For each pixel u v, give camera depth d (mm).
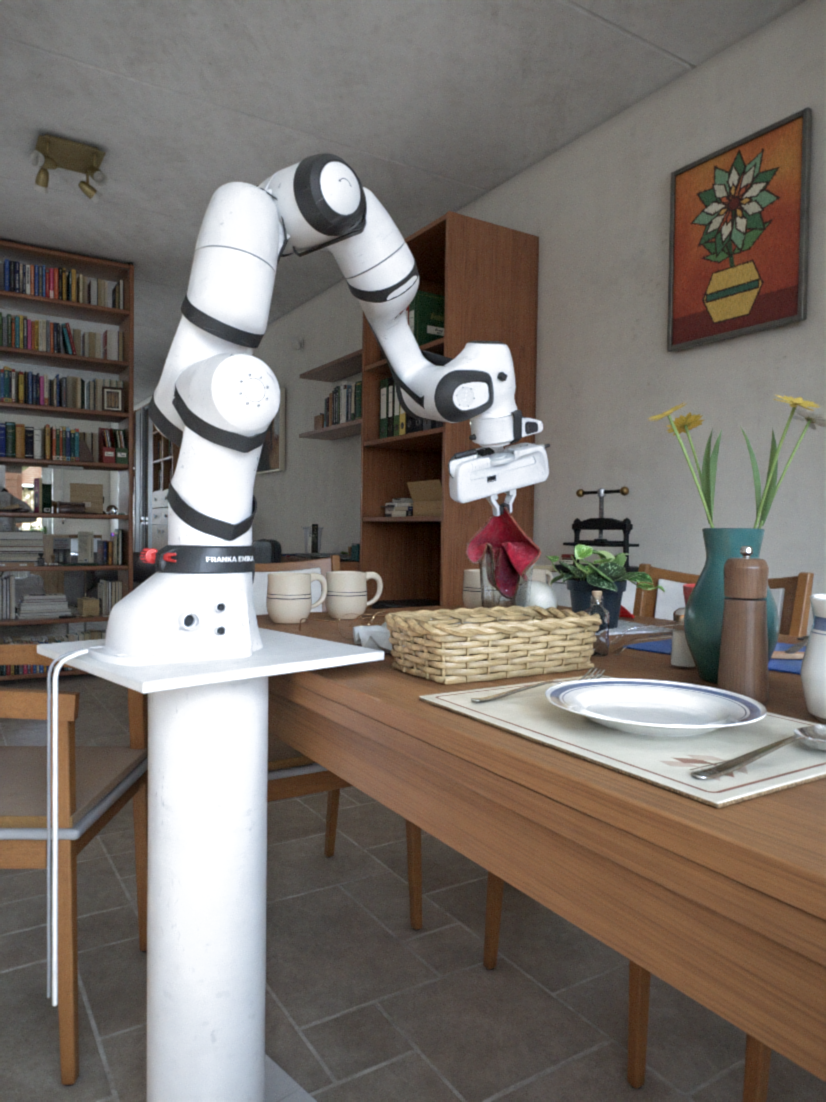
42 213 4103
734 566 860
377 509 3897
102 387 4831
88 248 4609
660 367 2877
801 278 2363
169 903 974
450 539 3247
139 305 5778
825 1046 448
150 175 3642
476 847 738
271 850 2250
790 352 2439
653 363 2905
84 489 4868
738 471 2599
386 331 1309
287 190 1037
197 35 2602
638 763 618
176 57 2726
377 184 3702
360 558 3866
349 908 1912
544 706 817
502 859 704
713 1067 1359
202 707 962
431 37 2595
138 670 866
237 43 2642
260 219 1008
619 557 1521
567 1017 1493
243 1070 1005
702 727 659
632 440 2994
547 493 3413
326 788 1688
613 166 3074
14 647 1681
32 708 1261
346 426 4548
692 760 629
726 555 970
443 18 2498
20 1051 1374
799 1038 461
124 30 2582
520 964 1674
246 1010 1006
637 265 2970
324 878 2074
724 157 2601
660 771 598
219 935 977
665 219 2855
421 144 3313
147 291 5432
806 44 2391
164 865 977
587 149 3196
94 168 3364
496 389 1330
